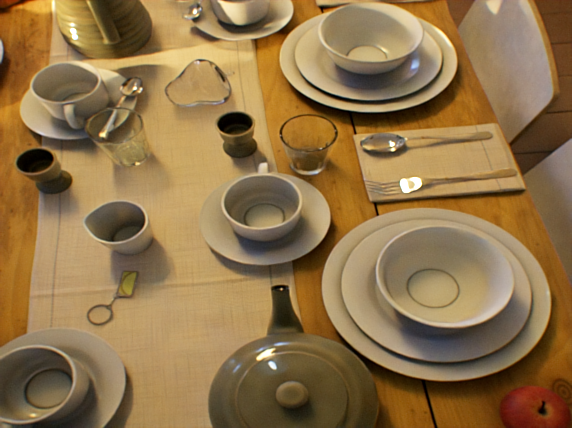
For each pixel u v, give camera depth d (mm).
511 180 776
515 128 857
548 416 573
